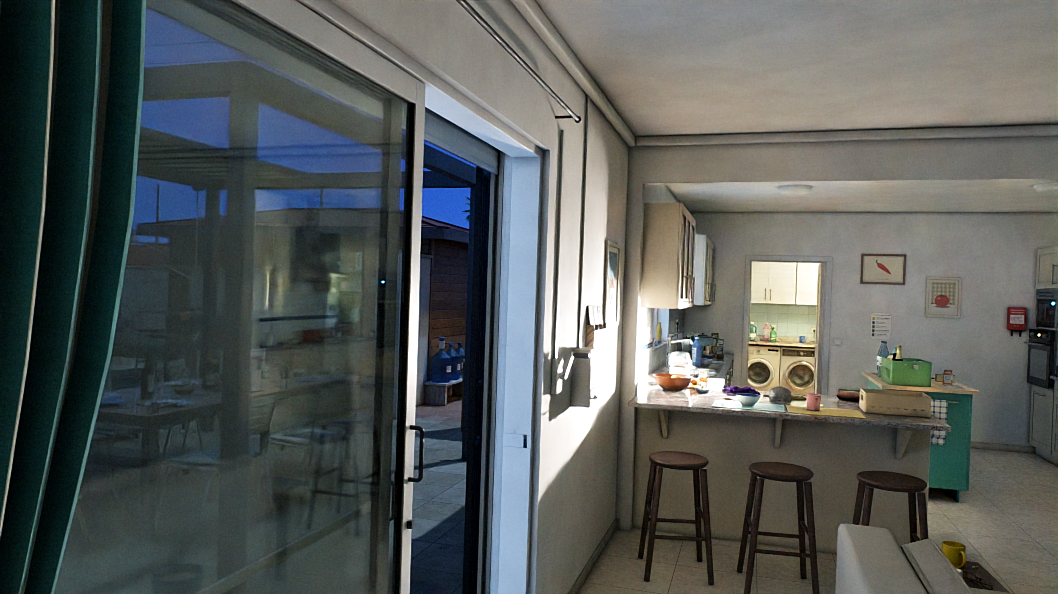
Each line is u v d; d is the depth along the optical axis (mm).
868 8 2574
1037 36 2785
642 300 5031
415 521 4888
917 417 4297
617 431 4819
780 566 4290
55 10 815
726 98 3798
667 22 2770
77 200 809
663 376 5295
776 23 2743
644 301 5027
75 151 808
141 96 885
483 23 2002
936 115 3997
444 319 10375
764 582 4040
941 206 7682
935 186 6397
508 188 3077
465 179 6289
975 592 2518
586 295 3777
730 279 8797
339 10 1540
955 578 2088
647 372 6056
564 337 3366
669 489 4841
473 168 6456
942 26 2717
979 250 8026
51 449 787
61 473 811
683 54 3130
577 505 3754
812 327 11379
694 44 3001
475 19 1972
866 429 4491
